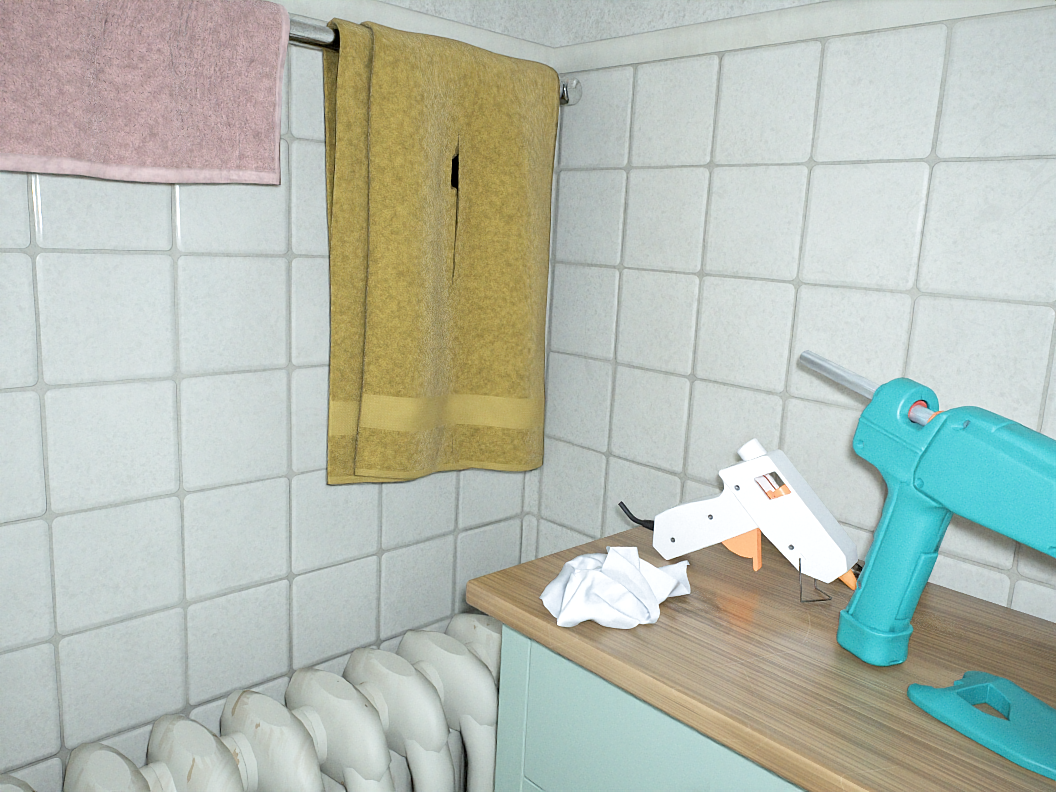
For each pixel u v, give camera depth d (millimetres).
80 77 568
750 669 537
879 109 710
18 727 697
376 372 769
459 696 798
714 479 867
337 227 727
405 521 942
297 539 850
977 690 503
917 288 701
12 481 662
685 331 876
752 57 791
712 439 864
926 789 426
